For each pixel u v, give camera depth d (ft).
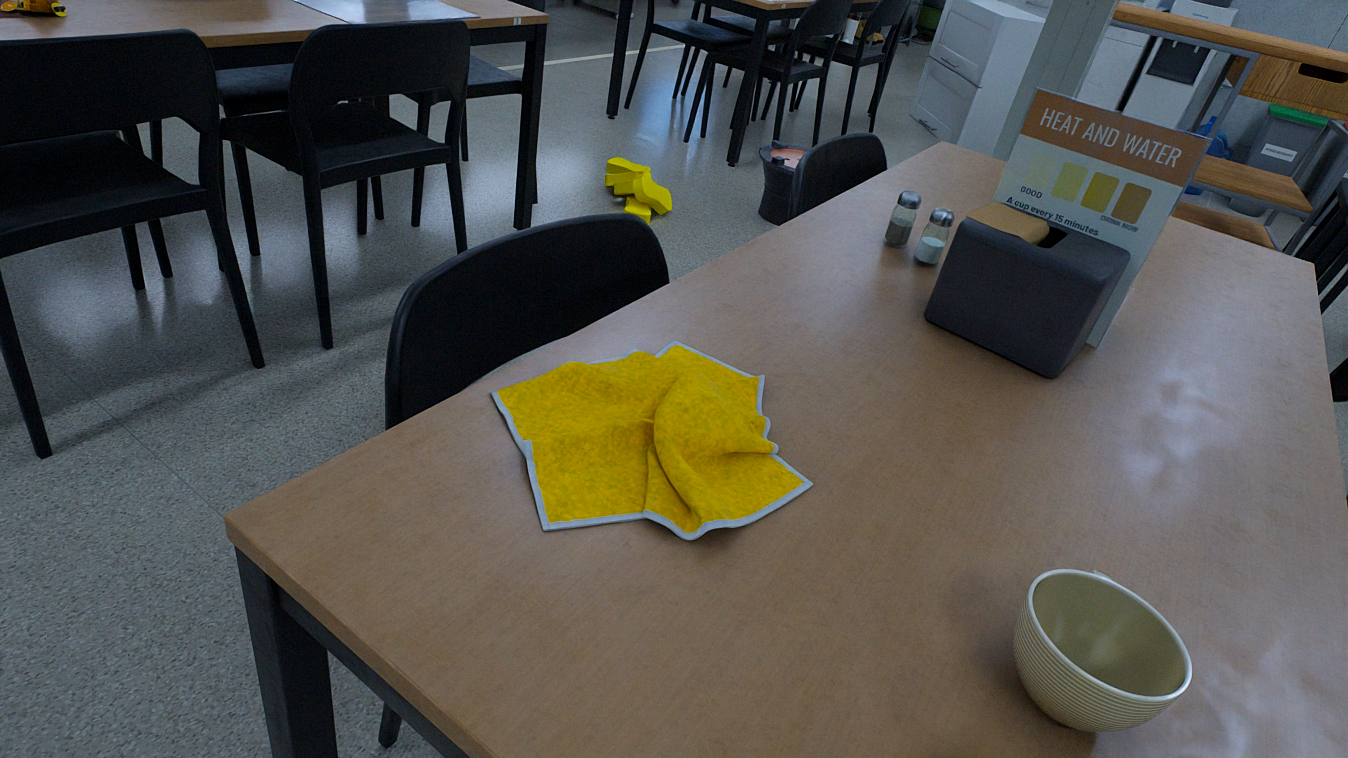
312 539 1.984
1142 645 1.923
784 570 2.165
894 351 3.305
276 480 5.357
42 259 7.090
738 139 12.169
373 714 4.113
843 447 2.682
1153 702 1.678
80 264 7.125
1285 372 3.772
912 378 3.144
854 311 3.553
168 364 6.176
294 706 2.332
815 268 3.873
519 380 2.693
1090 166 3.409
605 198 10.493
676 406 2.446
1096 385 3.350
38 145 5.646
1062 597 2.007
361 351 6.743
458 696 1.699
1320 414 3.469
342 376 6.416
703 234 10.042
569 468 2.319
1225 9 14.875
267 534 1.974
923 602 2.151
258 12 6.121
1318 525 2.763
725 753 1.692
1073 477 2.760
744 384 2.809
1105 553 2.448
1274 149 15.135
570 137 12.321
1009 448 2.844
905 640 2.031
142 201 5.220
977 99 14.857
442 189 9.849
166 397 5.859
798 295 3.593
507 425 2.483
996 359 3.396
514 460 2.354
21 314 6.386
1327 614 2.382
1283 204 10.155
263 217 8.451
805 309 3.489
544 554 2.070
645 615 1.960
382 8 6.898
